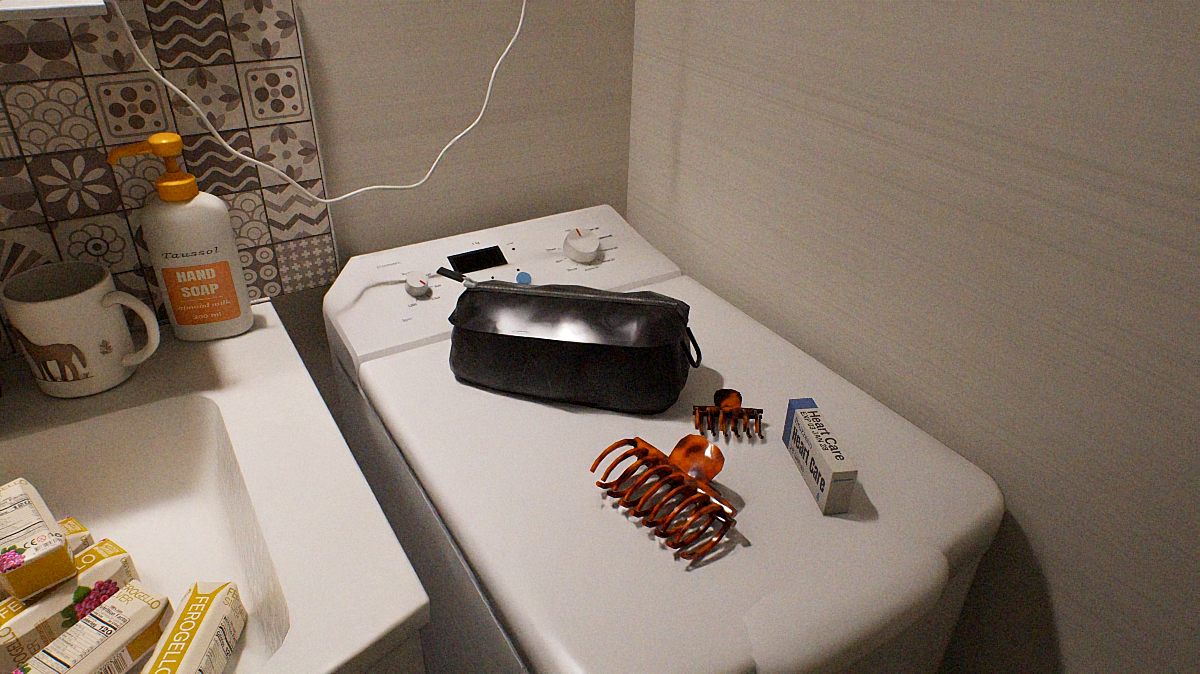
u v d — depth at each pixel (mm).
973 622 730
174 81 709
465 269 867
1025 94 562
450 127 875
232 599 583
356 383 794
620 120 989
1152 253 518
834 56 698
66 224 715
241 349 763
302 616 501
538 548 561
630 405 687
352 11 767
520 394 718
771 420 697
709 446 596
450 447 654
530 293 708
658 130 951
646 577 541
